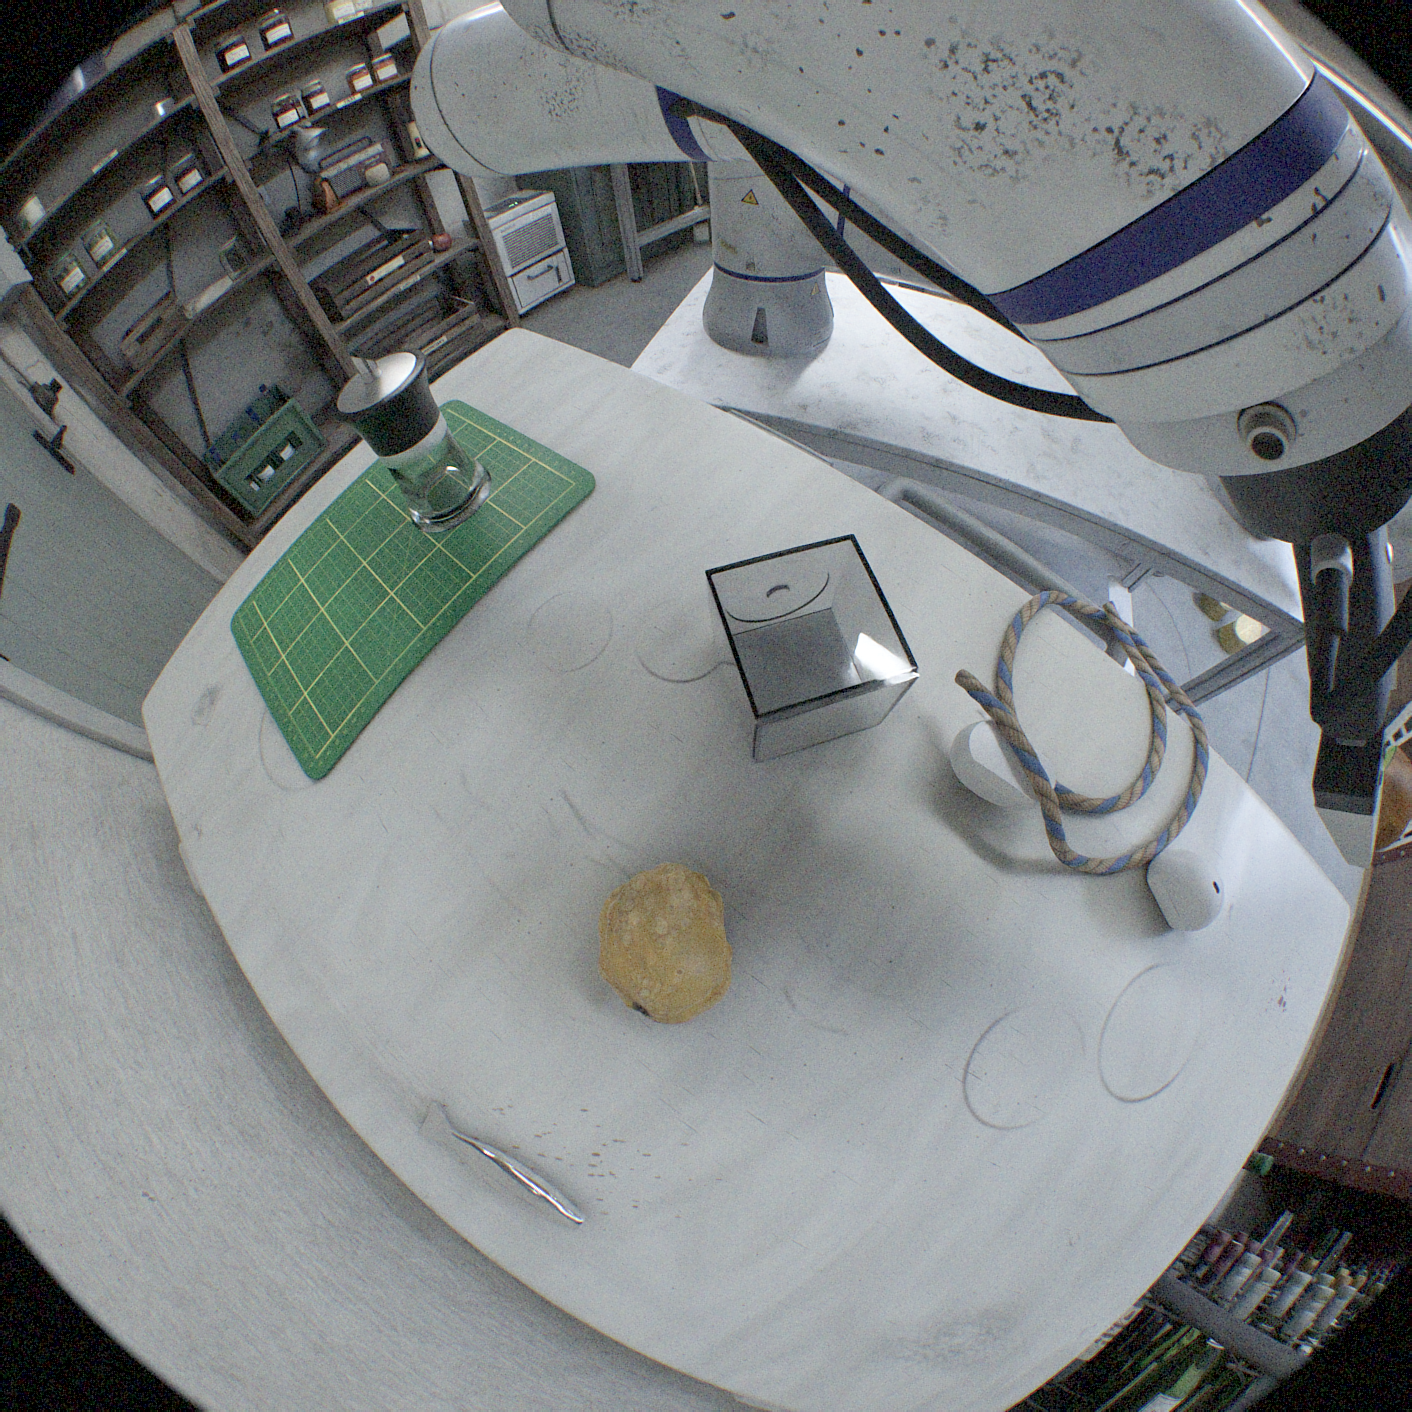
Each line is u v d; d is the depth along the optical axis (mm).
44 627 280
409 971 249
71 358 451
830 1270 175
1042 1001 232
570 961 253
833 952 251
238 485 1267
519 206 1419
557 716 303
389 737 302
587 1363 163
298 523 379
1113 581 1143
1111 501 552
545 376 423
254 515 1386
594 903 265
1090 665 303
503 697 309
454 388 429
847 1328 152
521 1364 135
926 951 248
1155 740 276
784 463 368
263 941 250
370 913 261
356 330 1542
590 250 1766
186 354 975
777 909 261
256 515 1393
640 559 341
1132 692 295
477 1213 190
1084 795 273
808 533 344
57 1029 92
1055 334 68
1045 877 258
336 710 306
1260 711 1140
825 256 508
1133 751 281
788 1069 229
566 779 290
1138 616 1269
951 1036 230
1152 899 246
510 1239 183
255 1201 136
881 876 265
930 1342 138
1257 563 520
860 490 357
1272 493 68
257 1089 229
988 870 262
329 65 543
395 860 273
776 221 470
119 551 557
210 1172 126
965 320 699
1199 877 210
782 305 590
